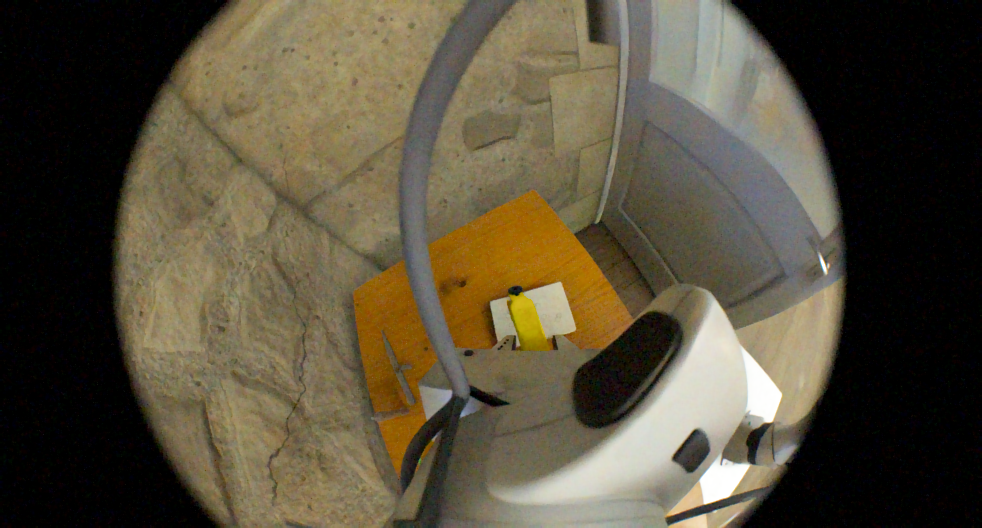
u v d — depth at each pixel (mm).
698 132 354
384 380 436
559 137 676
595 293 389
